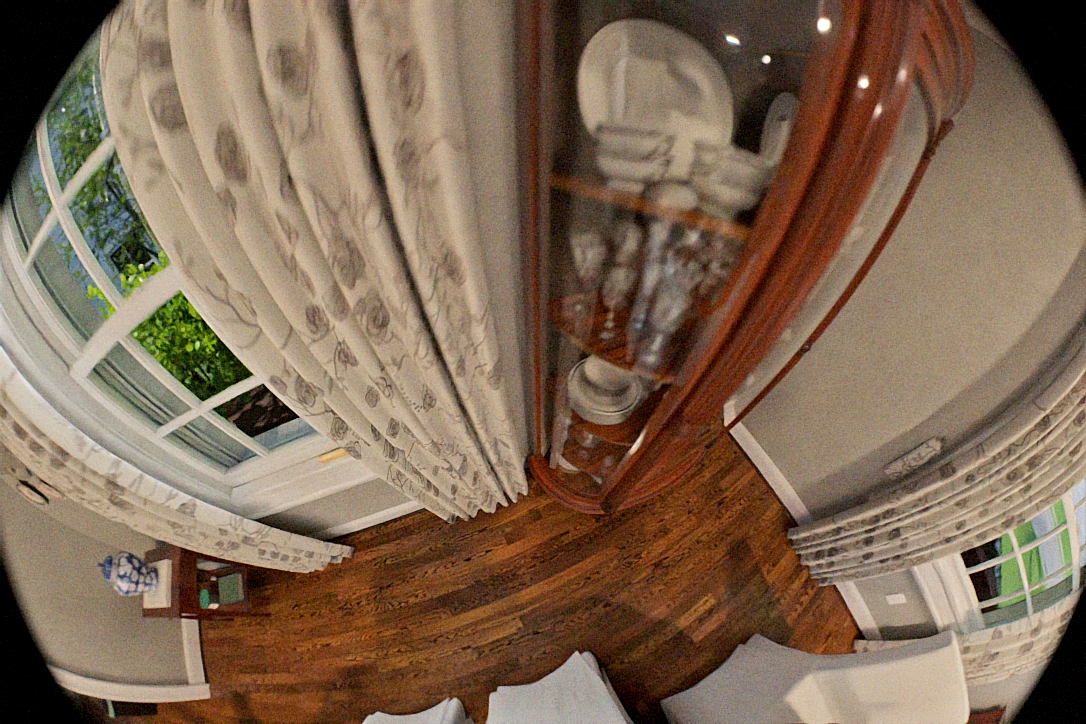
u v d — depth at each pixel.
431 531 1.195
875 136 0.080
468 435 0.654
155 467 0.296
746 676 0.579
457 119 0.218
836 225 0.157
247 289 0.205
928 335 0.415
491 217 0.437
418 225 0.279
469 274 0.357
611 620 0.953
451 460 0.699
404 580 1.026
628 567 1.108
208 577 0.731
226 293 0.205
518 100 0.270
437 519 1.236
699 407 0.440
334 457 0.690
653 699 0.695
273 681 0.518
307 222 0.216
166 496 0.277
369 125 0.207
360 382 0.426
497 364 0.556
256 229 0.181
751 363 0.327
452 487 0.922
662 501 1.313
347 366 0.388
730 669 0.677
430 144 0.218
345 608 0.886
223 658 0.464
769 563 1.037
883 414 0.644
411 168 0.241
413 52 0.137
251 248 0.184
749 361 0.323
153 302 0.187
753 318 0.291
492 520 1.252
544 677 0.790
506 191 0.410
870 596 0.635
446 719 0.544
